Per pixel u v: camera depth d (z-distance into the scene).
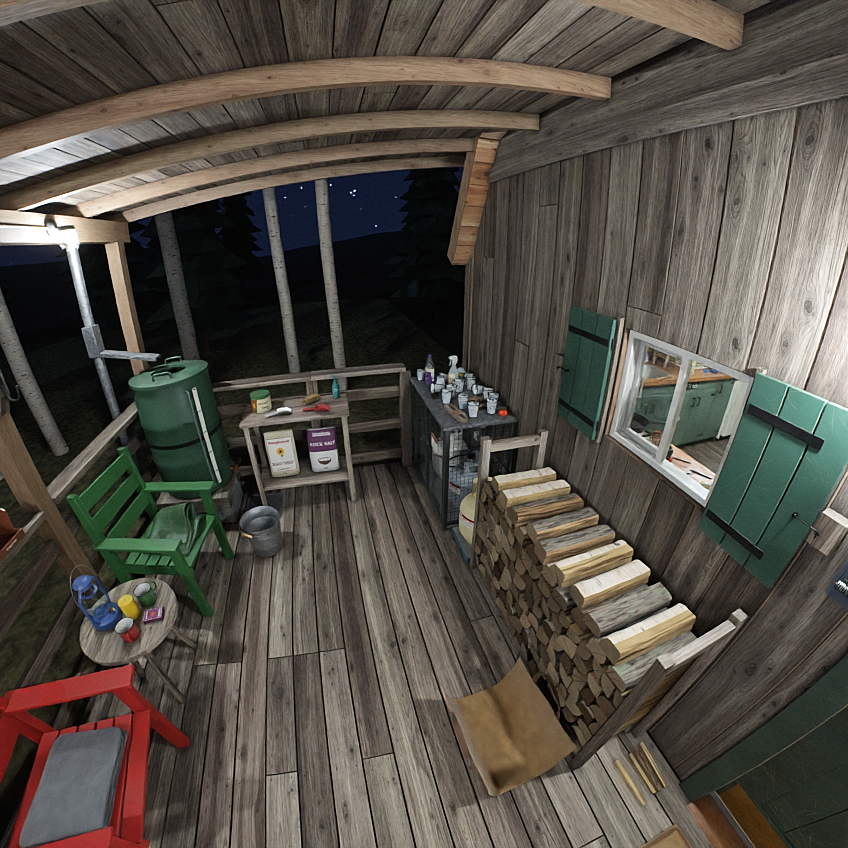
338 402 2.791
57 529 1.321
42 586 1.837
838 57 0.474
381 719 1.456
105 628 1.195
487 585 2.182
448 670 1.706
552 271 1.837
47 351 8.599
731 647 0.970
